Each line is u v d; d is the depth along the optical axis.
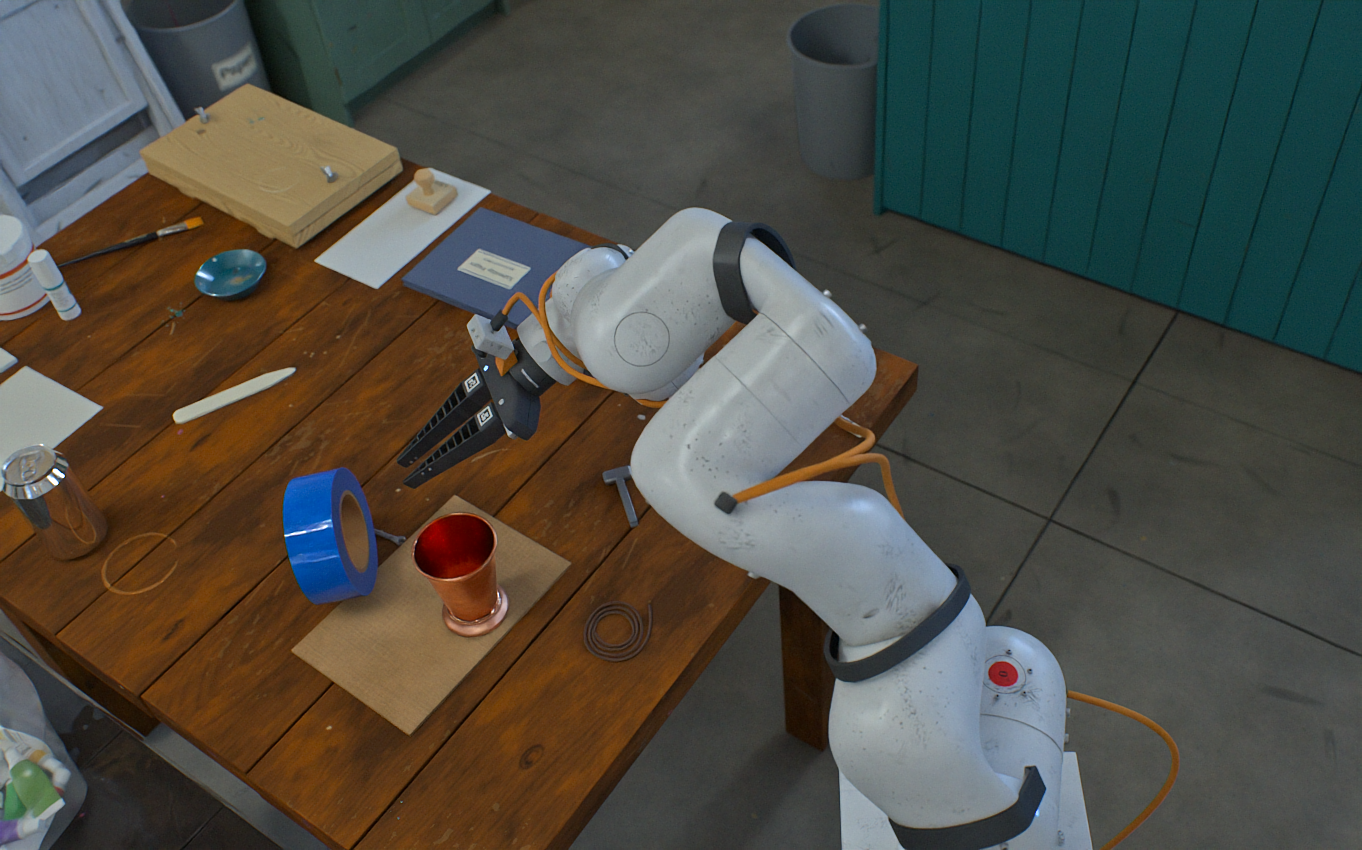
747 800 1.997
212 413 1.537
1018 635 0.933
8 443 1.526
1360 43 2.080
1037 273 2.775
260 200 1.736
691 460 0.798
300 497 1.261
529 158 3.189
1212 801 1.945
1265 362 2.552
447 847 1.145
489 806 1.169
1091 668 2.113
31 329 1.665
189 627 1.327
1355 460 2.370
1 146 2.683
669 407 0.825
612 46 3.518
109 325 1.659
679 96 3.330
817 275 2.820
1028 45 2.434
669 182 3.084
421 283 1.656
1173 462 2.395
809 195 3.013
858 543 0.796
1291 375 2.524
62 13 2.722
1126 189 2.515
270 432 1.509
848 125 2.919
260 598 1.346
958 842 0.829
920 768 0.795
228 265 1.713
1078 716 2.056
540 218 1.750
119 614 1.344
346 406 1.530
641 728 1.219
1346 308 2.405
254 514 1.425
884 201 2.905
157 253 1.755
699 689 2.136
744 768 2.034
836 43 3.037
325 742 1.225
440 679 1.259
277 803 1.204
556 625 1.298
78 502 1.359
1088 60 2.381
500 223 1.730
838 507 0.799
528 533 1.380
